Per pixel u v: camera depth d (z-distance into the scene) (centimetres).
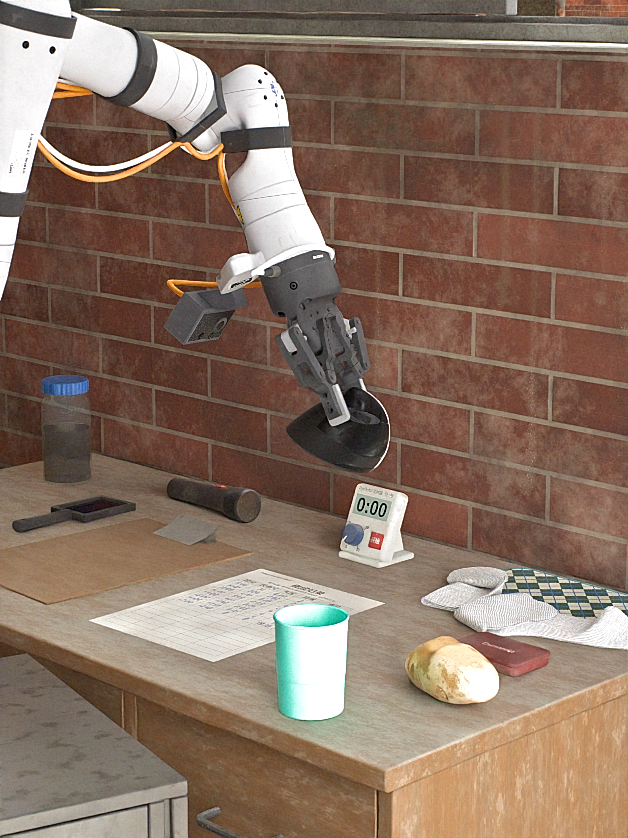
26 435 317.9
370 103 252.5
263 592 233.6
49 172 302.8
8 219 176.6
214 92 197.0
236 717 195.1
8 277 314.7
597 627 216.4
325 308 198.3
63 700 202.7
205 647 214.1
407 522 259.4
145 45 185.6
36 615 225.2
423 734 189.4
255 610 226.8
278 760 196.2
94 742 191.5
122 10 305.6
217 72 272.2
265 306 272.6
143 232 288.9
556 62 230.4
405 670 207.1
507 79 236.0
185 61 189.7
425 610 227.0
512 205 238.4
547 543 242.7
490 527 249.0
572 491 238.6
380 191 253.7
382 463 261.0
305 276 194.6
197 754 205.3
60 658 215.1
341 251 260.4
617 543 234.9
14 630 220.7
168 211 284.2
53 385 280.2
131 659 210.5
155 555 247.7
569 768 205.0
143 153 286.2
